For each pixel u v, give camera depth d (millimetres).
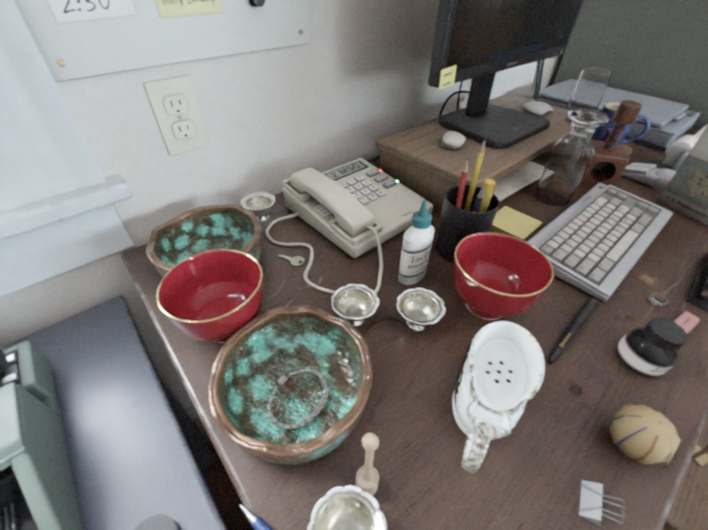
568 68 1209
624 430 321
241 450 341
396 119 865
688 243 593
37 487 317
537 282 441
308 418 350
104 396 464
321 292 503
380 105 806
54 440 385
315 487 317
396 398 382
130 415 445
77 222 512
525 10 594
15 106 404
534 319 466
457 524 296
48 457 355
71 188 485
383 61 744
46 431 379
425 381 398
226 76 557
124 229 562
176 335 445
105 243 554
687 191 648
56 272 529
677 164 750
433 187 641
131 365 500
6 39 370
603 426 358
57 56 412
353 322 457
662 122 876
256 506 305
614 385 393
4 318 529
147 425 436
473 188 530
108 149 504
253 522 290
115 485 385
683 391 387
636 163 781
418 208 619
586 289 496
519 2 572
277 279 523
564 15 684
